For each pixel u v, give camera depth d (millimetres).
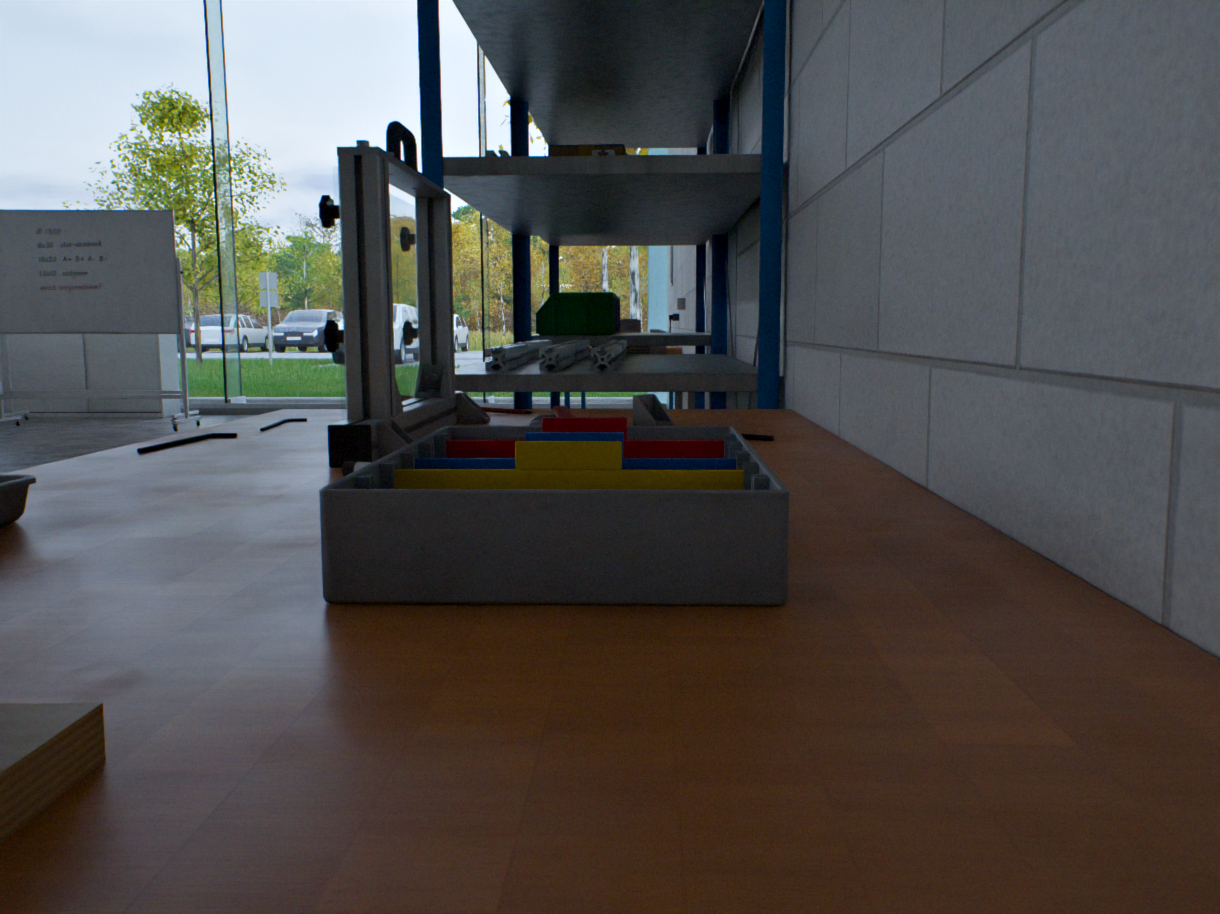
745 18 2111
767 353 1756
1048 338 611
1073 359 576
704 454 757
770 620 479
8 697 387
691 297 5491
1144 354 495
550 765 323
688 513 497
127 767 325
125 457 1081
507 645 443
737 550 498
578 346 2409
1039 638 452
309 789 308
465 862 266
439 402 1318
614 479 604
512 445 761
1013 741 342
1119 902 248
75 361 12013
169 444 1172
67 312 10721
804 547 635
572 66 2492
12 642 453
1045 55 620
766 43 1698
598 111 3271
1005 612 493
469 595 505
